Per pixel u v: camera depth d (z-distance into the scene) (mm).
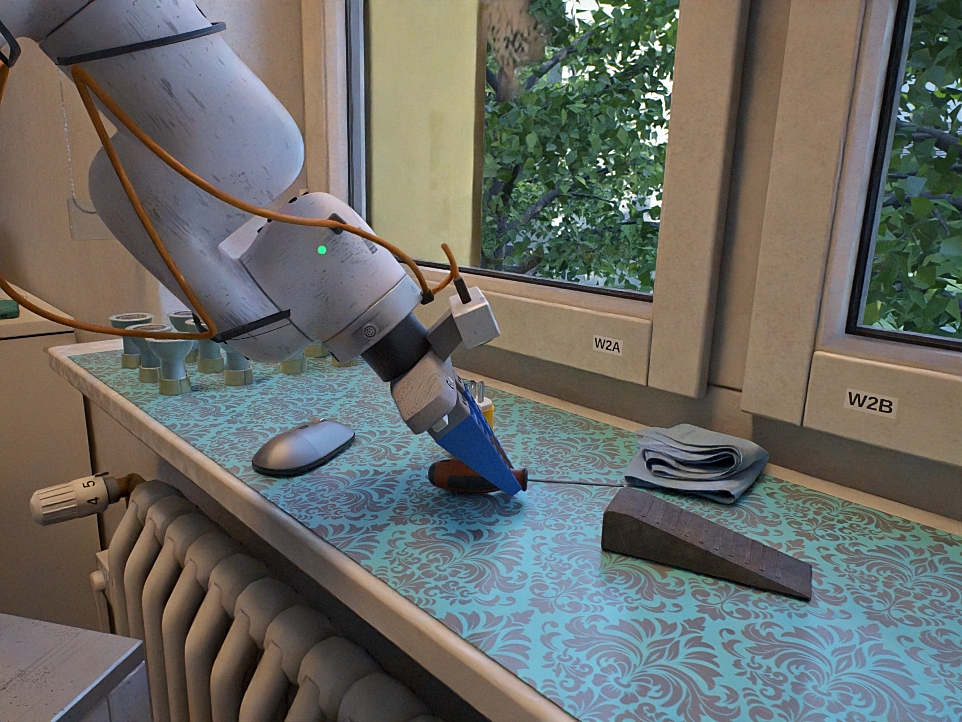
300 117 1083
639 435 660
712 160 585
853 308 552
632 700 316
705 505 516
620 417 722
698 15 575
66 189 1257
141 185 376
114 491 886
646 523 429
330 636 595
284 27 1037
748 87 575
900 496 537
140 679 453
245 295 428
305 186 1112
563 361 738
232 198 369
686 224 611
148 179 376
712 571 416
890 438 516
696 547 418
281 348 455
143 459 1159
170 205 382
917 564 441
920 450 503
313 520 476
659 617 378
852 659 348
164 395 740
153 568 751
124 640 452
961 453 484
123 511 1301
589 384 745
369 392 772
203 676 668
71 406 1321
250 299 431
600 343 698
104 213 389
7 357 1233
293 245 436
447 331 482
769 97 564
